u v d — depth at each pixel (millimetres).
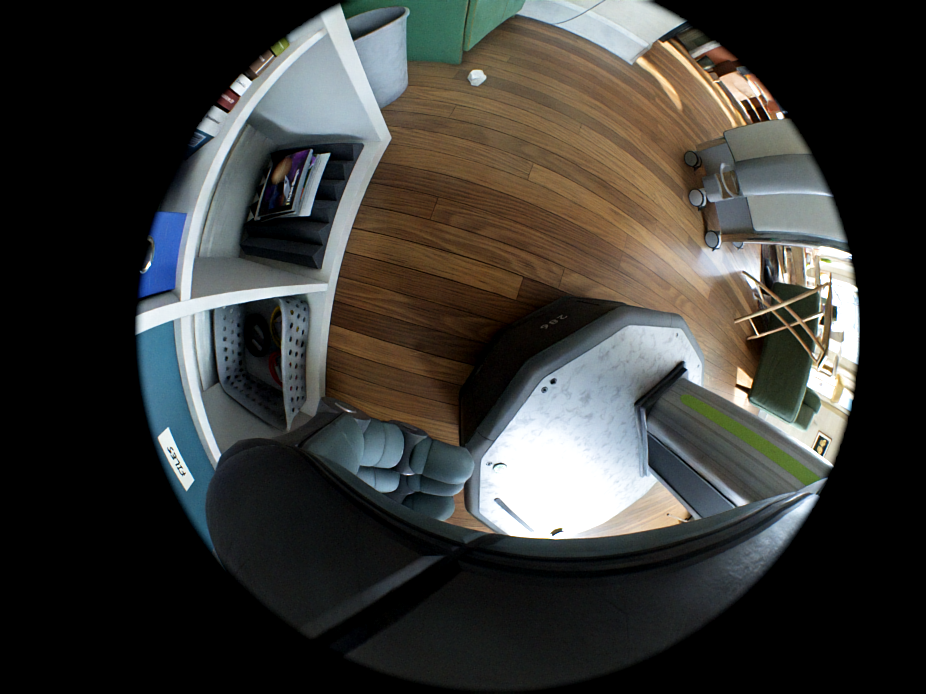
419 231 435
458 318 490
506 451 282
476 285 482
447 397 524
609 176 476
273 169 222
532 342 322
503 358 352
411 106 347
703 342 684
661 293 582
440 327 487
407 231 430
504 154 425
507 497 306
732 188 334
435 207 430
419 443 64
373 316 454
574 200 477
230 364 290
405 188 406
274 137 203
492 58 326
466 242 459
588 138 442
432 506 76
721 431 172
